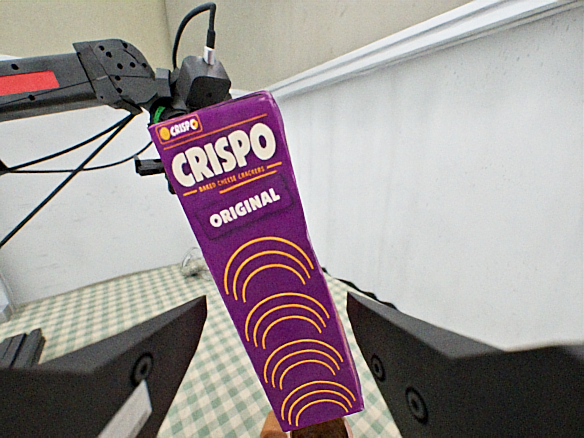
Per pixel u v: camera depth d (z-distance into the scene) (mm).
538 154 369
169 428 367
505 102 385
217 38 1245
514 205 400
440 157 475
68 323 597
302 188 844
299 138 803
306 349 146
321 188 781
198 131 110
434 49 428
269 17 882
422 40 417
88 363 50
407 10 516
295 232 124
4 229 623
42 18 1494
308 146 789
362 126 618
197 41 1463
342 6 637
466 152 447
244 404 400
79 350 56
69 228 709
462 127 444
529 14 319
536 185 378
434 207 505
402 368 67
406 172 547
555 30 328
